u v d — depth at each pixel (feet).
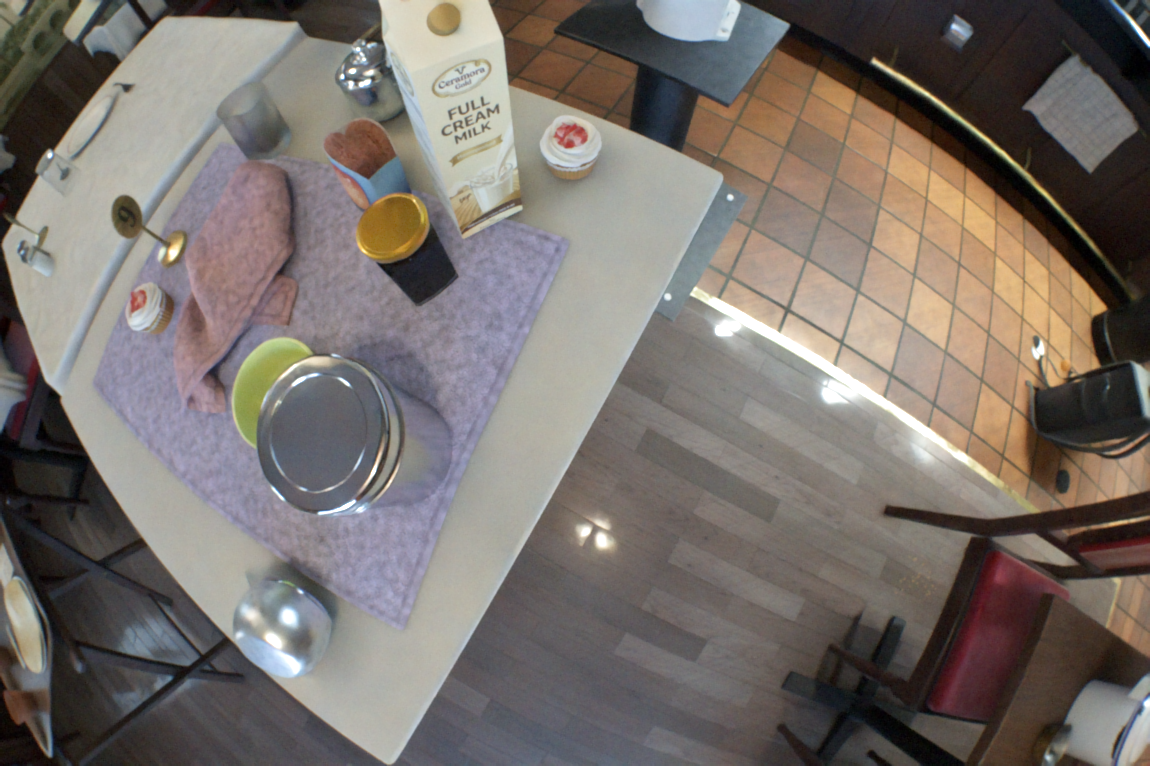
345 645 1.169
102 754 2.420
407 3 0.746
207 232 1.341
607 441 3.781
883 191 4.503
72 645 1.092
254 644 0.904
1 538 1.124
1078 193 3.704
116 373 1.356
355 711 1.111
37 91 3.477
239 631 0.899
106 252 1.516
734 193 4.352
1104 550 1.414
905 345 4.026
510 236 1.490
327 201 1.533
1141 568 1.328
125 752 2.544
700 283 4.140
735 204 4.318
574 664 3.320
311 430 0.834
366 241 1.115
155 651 3.069
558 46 4.954
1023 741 0.976
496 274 1.455
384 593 1.206
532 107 1.655
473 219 1.413
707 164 4.486
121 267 1.503
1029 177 3.961
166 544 1.210
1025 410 3.859
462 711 3.184
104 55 4.705
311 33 5.224
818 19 4.547
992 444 3.771
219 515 1.253
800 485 3.693
